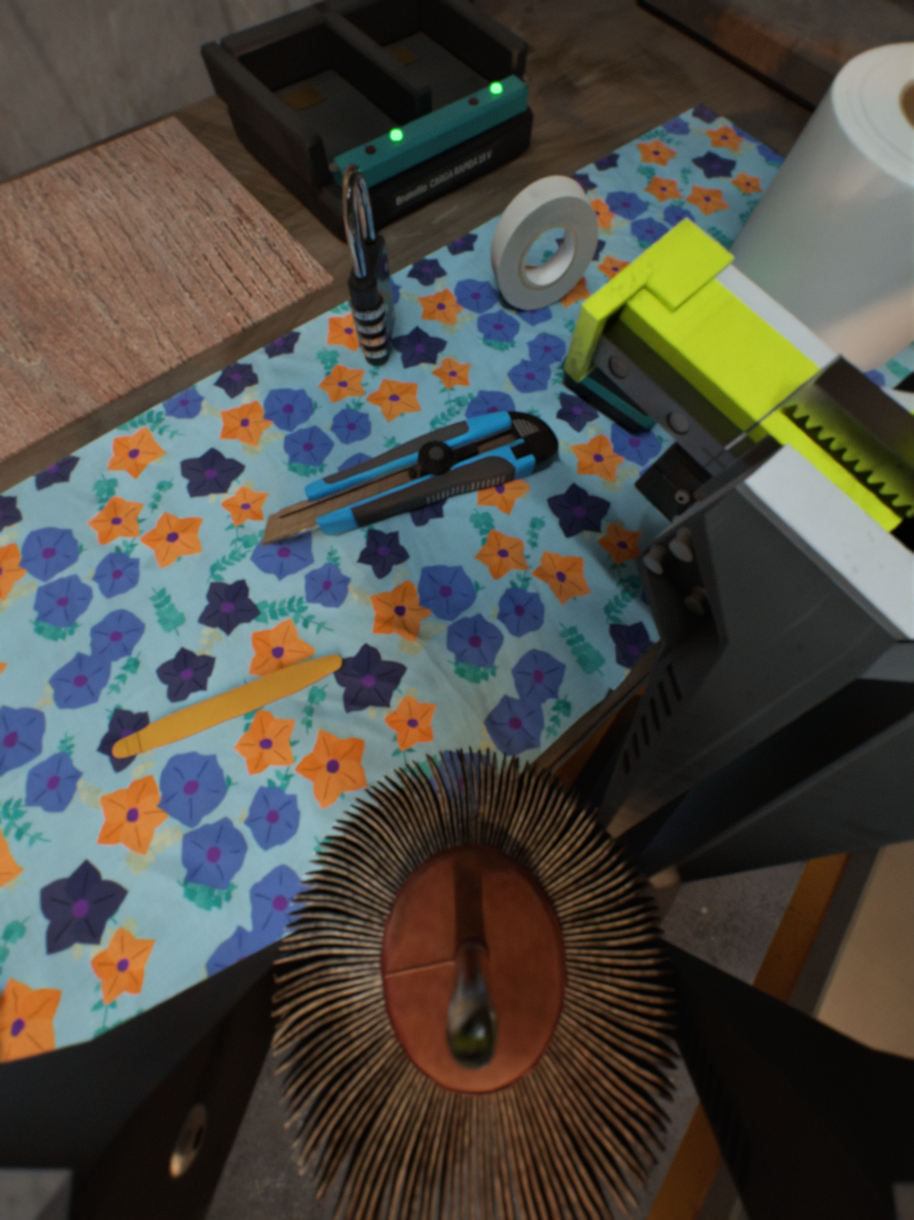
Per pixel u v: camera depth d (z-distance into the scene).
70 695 0.225
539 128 0.385
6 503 0.257
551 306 0.319
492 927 0.081
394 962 0.079
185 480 0.266
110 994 0.188
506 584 0.243
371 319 0.259
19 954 0.191
